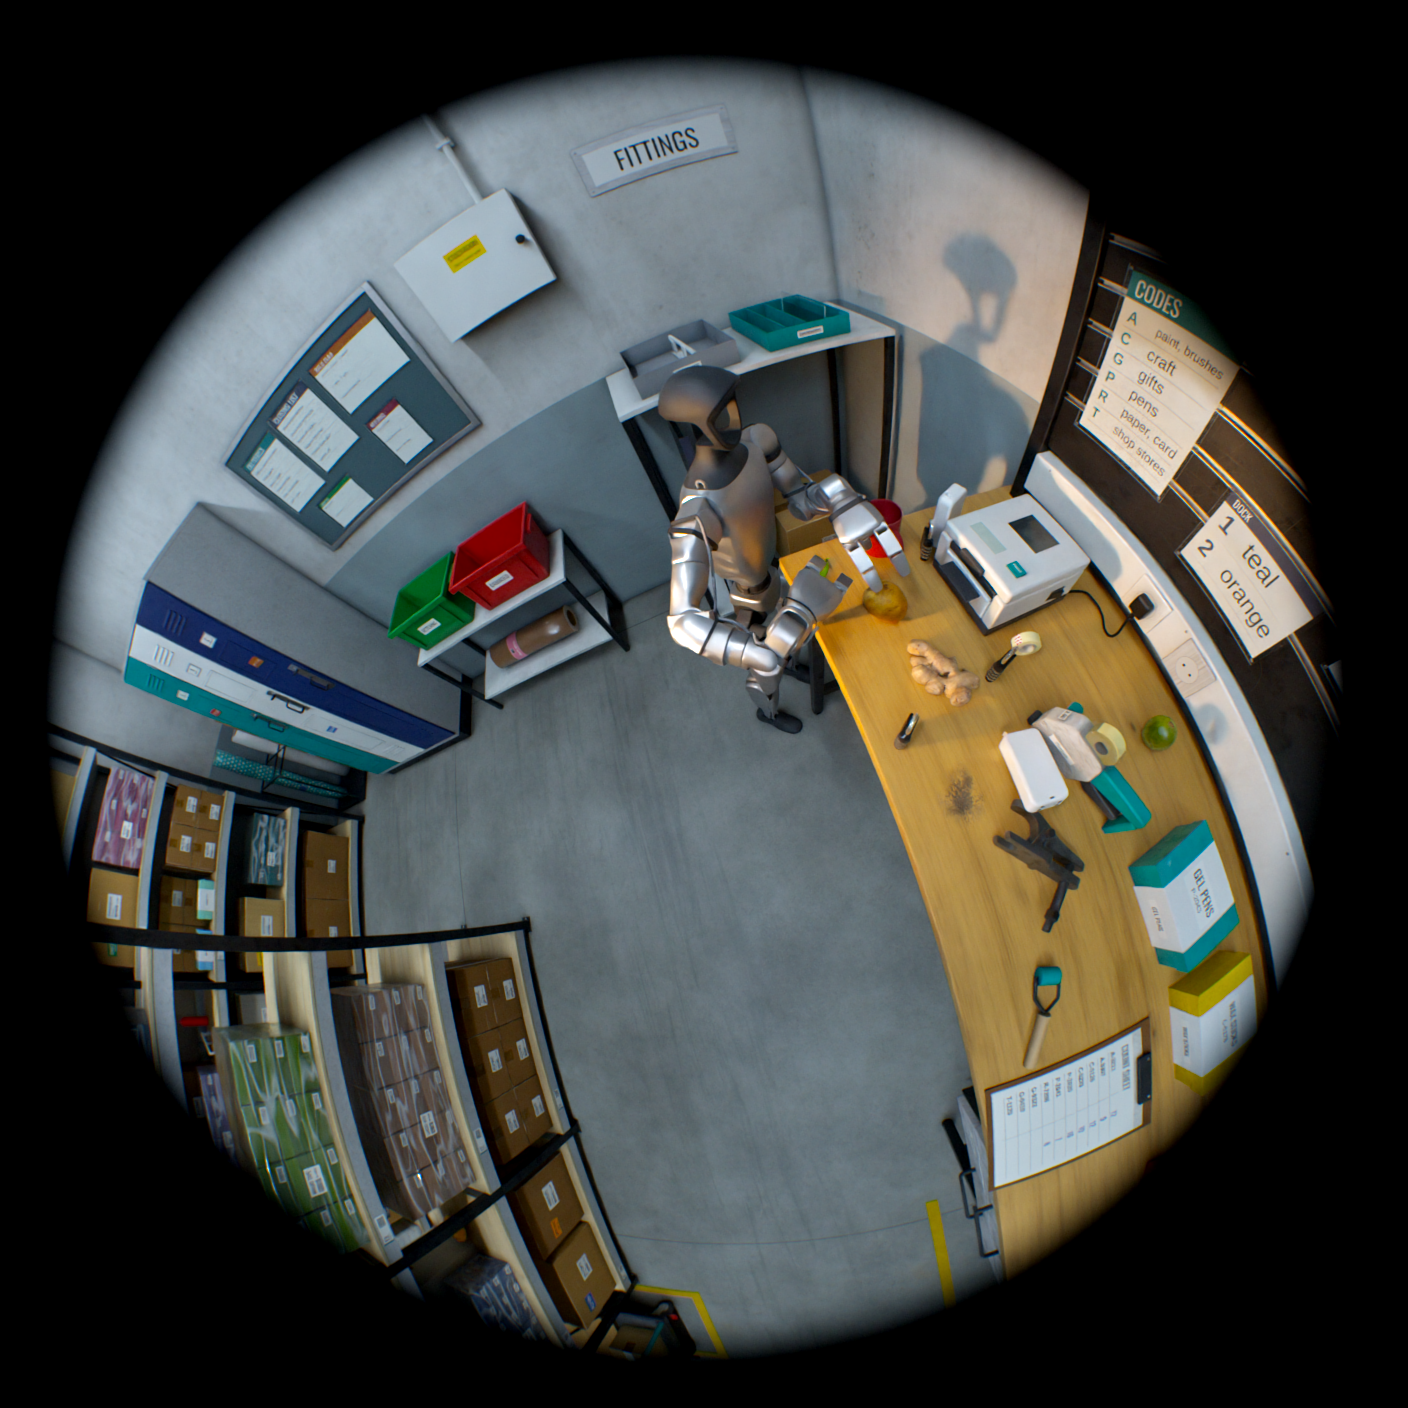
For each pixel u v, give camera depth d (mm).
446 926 1738
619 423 1226
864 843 1331
